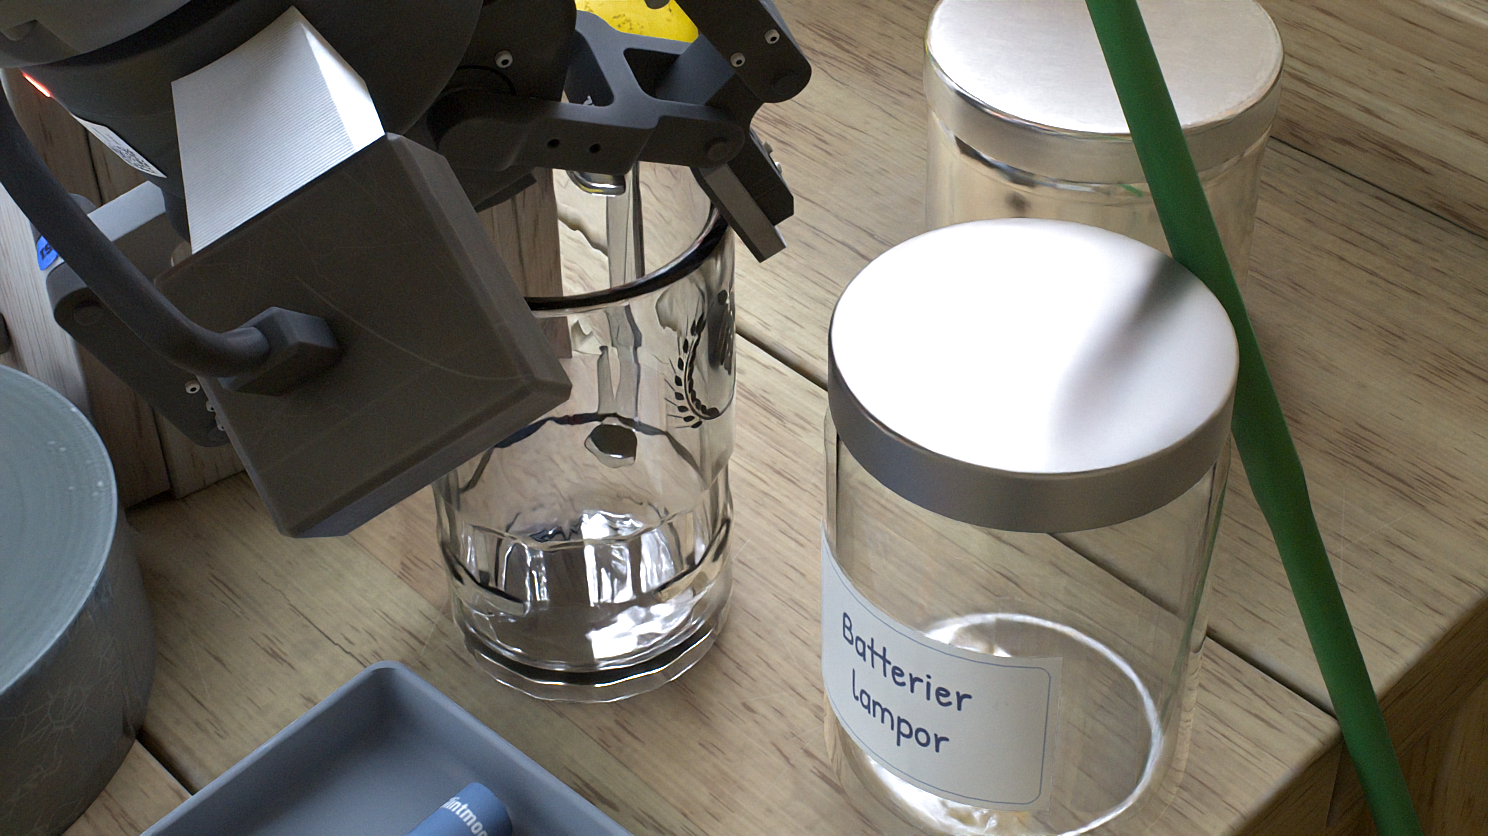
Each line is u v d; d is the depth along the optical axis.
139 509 0.603
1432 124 0.679
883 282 0.477
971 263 0.481
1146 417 0.441
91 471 0.541
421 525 0.596
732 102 0.446
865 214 0.701
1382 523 0.590
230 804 0.506
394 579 0.581
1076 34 0.595
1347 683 0.521
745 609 0.570
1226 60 0.583
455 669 0.556
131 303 0.268
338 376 0.313
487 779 0.520
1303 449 0.613
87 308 0.410
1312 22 0.696
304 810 0.519
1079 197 0.571
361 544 0.591
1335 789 0.556
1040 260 0.481
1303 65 0.706
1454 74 0.665
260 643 0.564
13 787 0.499
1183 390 0.448
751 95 0.446
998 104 0.570
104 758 0.526
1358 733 0.527
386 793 0.522
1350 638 0.518
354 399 0.312
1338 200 0.702
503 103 0.410
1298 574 0.511
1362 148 0.703
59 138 0.530
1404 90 0.681
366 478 0.311
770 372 0.643
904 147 0.729
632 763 0.532
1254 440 0.496
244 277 0.316
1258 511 0.594
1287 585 0.573
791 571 0.580
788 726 0.540
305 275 0.315
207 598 0.577
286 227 0.316
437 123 0.406
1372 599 0.569
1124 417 0.442
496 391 0.309
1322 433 0.618
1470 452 0.611
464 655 0.560
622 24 0.744
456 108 0.405
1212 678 0.549
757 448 0.617
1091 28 0.597
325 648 0.562
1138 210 0.574
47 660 0.496
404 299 0.312
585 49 0.439
